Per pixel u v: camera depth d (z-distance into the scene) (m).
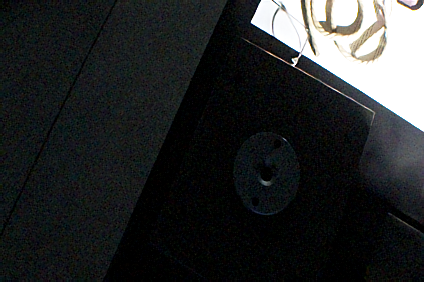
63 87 2.164
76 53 2.210
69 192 2.025
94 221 1.986
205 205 0.787
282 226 0.771
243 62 0.855
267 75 0.846
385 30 1.134
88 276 1.923
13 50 2.233
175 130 1.093
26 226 1.991
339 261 0.996
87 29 2.243
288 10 1.166
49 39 2.239
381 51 1.125
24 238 1.977
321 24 1.152
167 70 2.163
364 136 0.807
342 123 0.815
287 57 1.131
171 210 0.787
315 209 0.777
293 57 1.131
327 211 0.775
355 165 0.794
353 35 1.123
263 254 0.761
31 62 2.209
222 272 0.756
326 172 0.793
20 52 2.228
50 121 2.120
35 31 2.256
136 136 2.082
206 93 1.114
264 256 0.760
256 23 1.159
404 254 0.956
